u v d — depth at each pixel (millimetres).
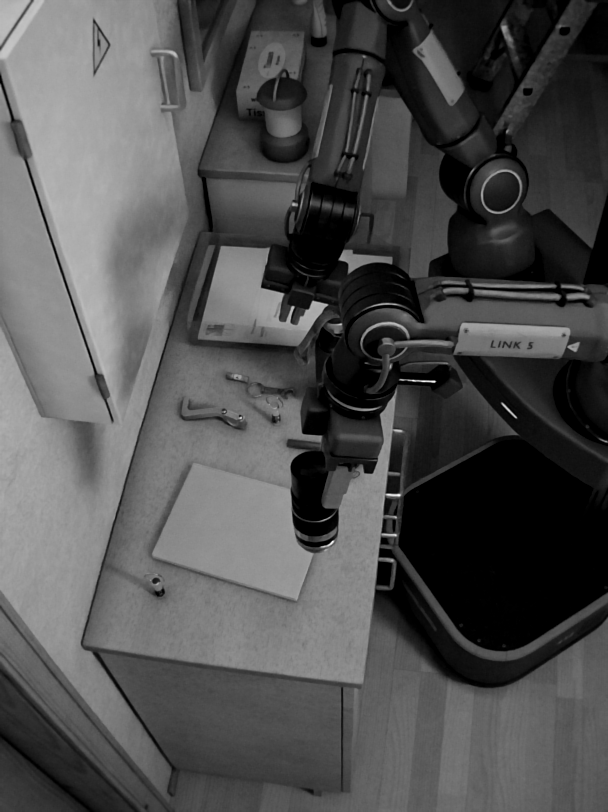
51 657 1174
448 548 2008
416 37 1182
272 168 1685
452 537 2023
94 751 1330
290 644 1275
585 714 2014
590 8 2663
